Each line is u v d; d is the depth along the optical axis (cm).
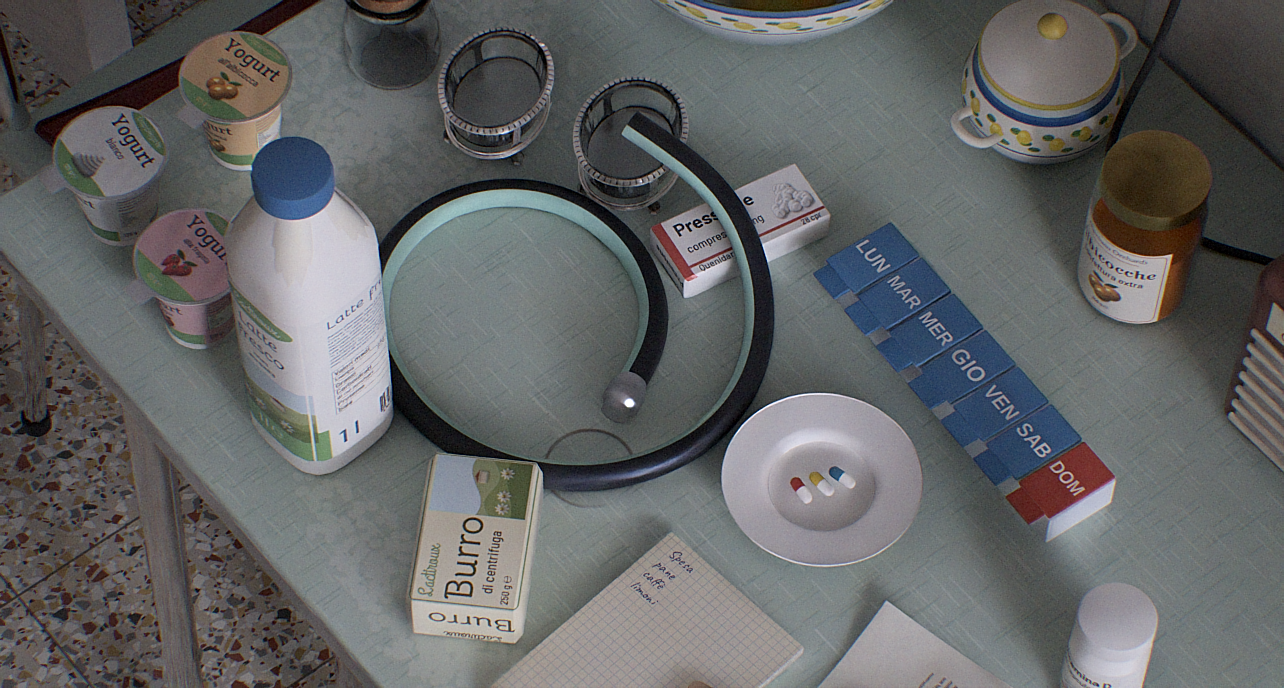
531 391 223.0
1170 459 220.9
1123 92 229.1
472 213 229.7
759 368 222.1
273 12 272.2
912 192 230.8
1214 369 224.2
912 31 237.3
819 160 232.0
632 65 235.8
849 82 235.2
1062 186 231.2
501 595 211.2
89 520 305.3
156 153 223.6
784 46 236.6
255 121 226.4
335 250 203.3
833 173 231.5
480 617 211.5
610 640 213.5
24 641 299.4
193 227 220.8
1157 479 220.2
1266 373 213.4
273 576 218.0
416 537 213.5
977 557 217.3
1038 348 224.9
